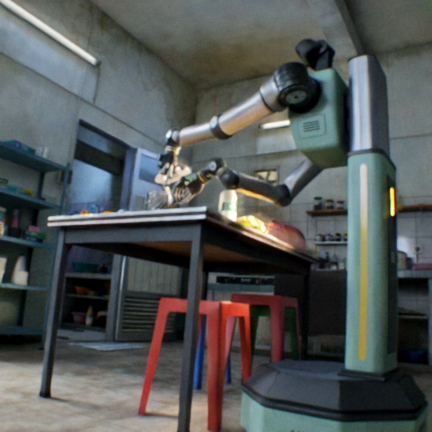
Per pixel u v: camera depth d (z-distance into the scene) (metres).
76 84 3.879
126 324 4.248
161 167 1.866
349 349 1.184
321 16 3.658
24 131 3.375
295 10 4.005
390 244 1.256
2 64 3.206
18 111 3.329
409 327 3.800
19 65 3.343
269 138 5.029
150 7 4.120
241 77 5.335
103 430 1.311
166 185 1.828
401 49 4.422
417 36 4.184
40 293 3.443
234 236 1.656
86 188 6.507
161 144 4.967
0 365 2.223
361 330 1.173
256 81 5.309
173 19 4.288
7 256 3.196
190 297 1.395
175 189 1.752
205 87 5.658
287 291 2.865
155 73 4.943
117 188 6.155
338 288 2.809
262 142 5.066
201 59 4.997
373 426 1.020
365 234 1.227
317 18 3.691
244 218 1.987
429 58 4.243
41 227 3.488
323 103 1.362
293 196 1.780
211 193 5.278
